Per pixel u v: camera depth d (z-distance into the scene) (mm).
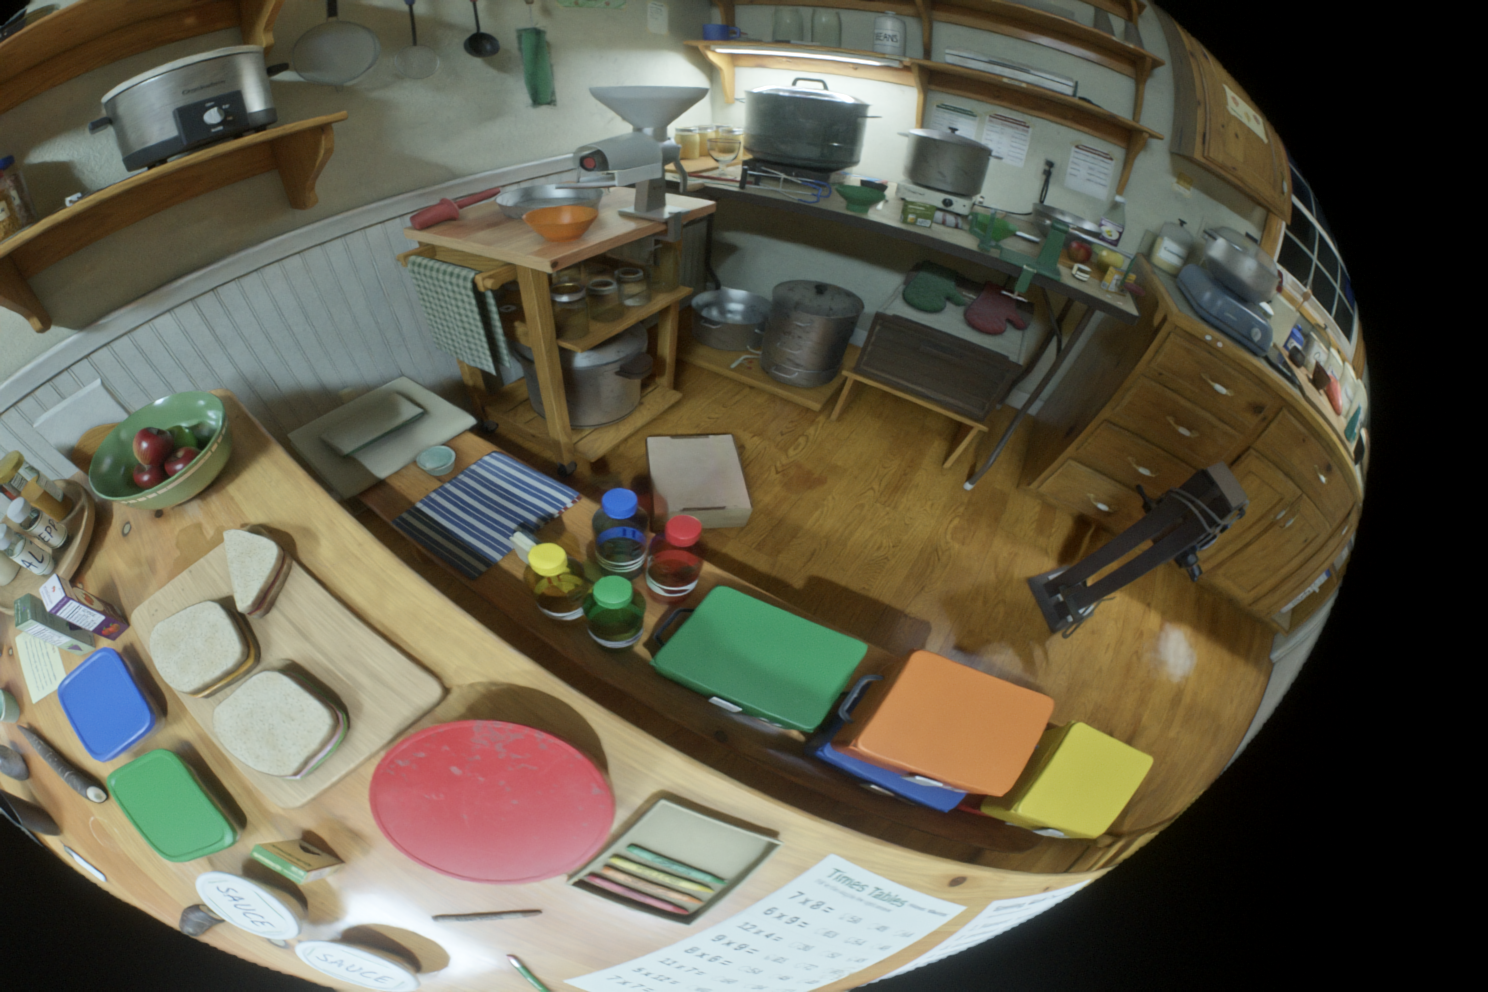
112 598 433
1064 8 445
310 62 655
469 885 220
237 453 636
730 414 1682
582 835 227
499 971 119
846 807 645
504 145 1129
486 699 377
